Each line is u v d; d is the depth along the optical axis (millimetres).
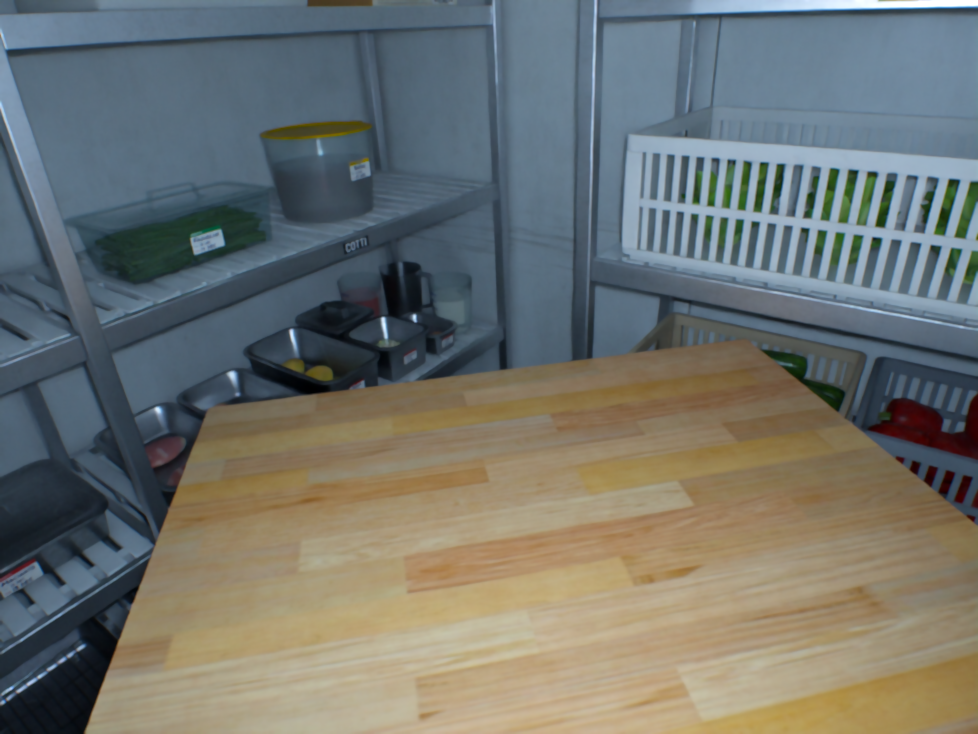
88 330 868
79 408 1313
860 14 1065
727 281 946
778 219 881
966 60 1008
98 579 1014
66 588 982
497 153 1562
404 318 1610
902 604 501
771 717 425
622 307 1582
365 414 789
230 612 523
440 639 493
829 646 471
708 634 486
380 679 464
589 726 426
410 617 513
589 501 629
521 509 623
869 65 1088
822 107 1156
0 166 1097
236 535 605
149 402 1439
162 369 1446
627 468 673
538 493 643
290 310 1709
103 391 906
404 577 551
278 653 486
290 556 578
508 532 595
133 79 1244
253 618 517
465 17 1348
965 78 1018
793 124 1196
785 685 445
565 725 427
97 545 1062
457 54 1559
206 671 474
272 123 1526
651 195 1078
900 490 623
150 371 1424
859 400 1334
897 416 1089
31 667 1267
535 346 1800
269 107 1508
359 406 806
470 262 1813
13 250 1146
